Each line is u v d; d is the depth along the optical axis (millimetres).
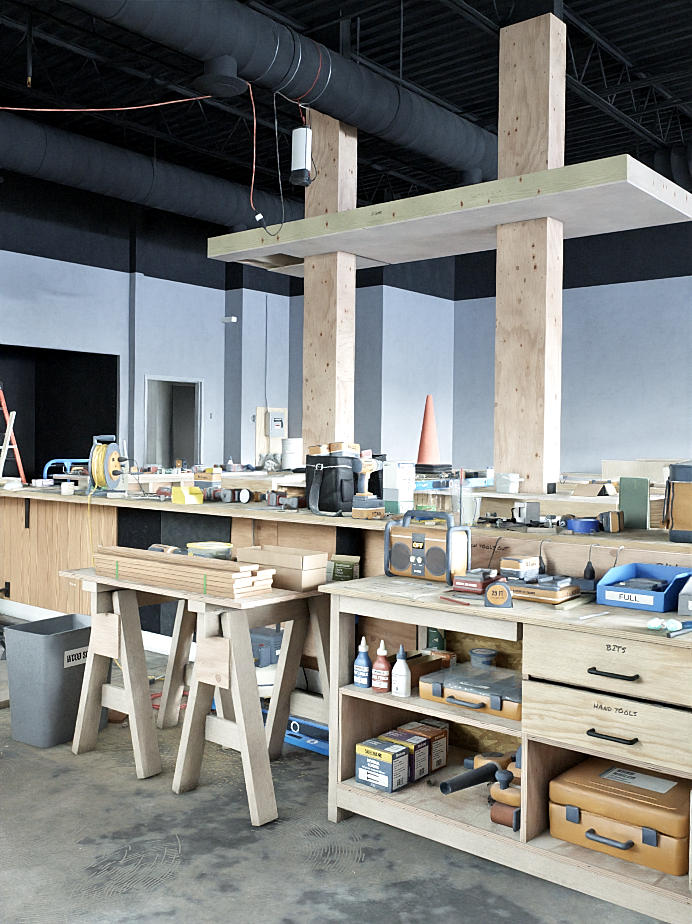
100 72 8190
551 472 5927
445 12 6900
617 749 2414
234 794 3307
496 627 2668
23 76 8214
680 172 8148
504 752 3301
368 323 11985
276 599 3083
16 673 3836
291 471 10095
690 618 2575
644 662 2366
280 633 4462
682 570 2911
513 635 2632
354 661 3127
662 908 2353
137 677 3509
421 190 11856
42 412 12251
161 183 8675
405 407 12246
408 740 3113
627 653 2395
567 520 3594
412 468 4374
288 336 12908
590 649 2462
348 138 7030
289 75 5920
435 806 2871
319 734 3914
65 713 3838
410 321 12299
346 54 7016
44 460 12222
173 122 9425
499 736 3315
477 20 5931
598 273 11690
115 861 2771
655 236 11211
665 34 7222
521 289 5942
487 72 8059
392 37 7404
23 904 2509
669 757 2324
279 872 2713
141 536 5611
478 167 7778
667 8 6869
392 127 6822
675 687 2314
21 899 2536
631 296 11409
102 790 3330
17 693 3840
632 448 11406
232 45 5523
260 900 2547
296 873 2708
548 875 2562
